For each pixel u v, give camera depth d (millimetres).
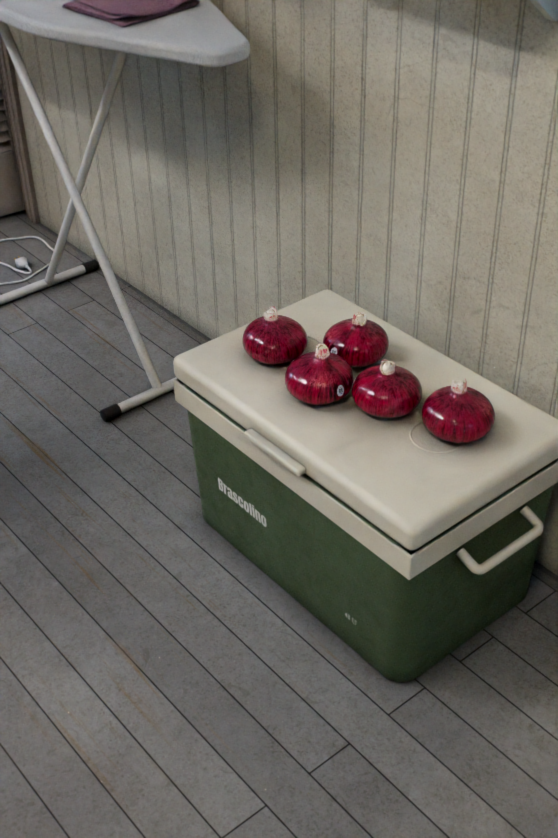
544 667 1806
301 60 1956
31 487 2205
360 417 1744
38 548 2060
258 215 2265
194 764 1667
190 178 2417
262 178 2200
